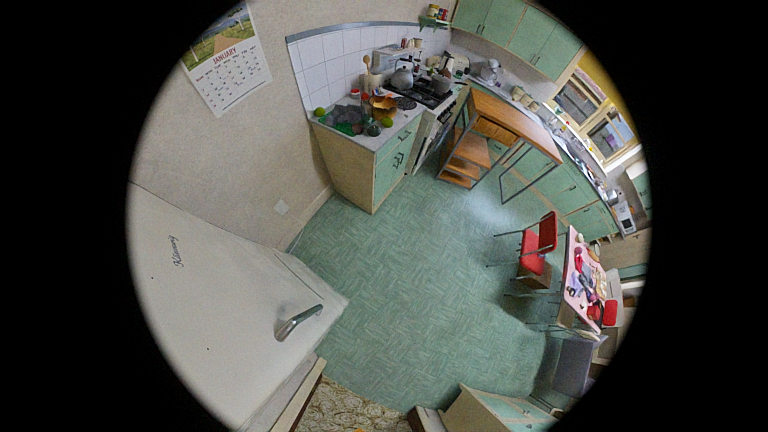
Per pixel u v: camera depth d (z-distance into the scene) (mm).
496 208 1798
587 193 1281
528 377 1021
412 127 1014
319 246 1420
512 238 1676
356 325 1211
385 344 1172
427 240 1554
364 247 1466
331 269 1361
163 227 151
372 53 769
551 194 1792
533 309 1369
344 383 983
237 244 469
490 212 1763
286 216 1166
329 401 880
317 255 1389
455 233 1612
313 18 342
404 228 1572
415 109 917
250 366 135
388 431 782
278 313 338
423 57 1243
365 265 1410
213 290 200
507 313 1344
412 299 1343
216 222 581
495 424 431
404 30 760
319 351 1077
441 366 1118
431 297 1363
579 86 786
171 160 249
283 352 225
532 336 1239
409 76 914
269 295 382
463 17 869
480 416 571
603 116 753
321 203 1533
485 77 1330
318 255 1390
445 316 1307
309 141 933
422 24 790
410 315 1289
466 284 1433
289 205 1131
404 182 1761
